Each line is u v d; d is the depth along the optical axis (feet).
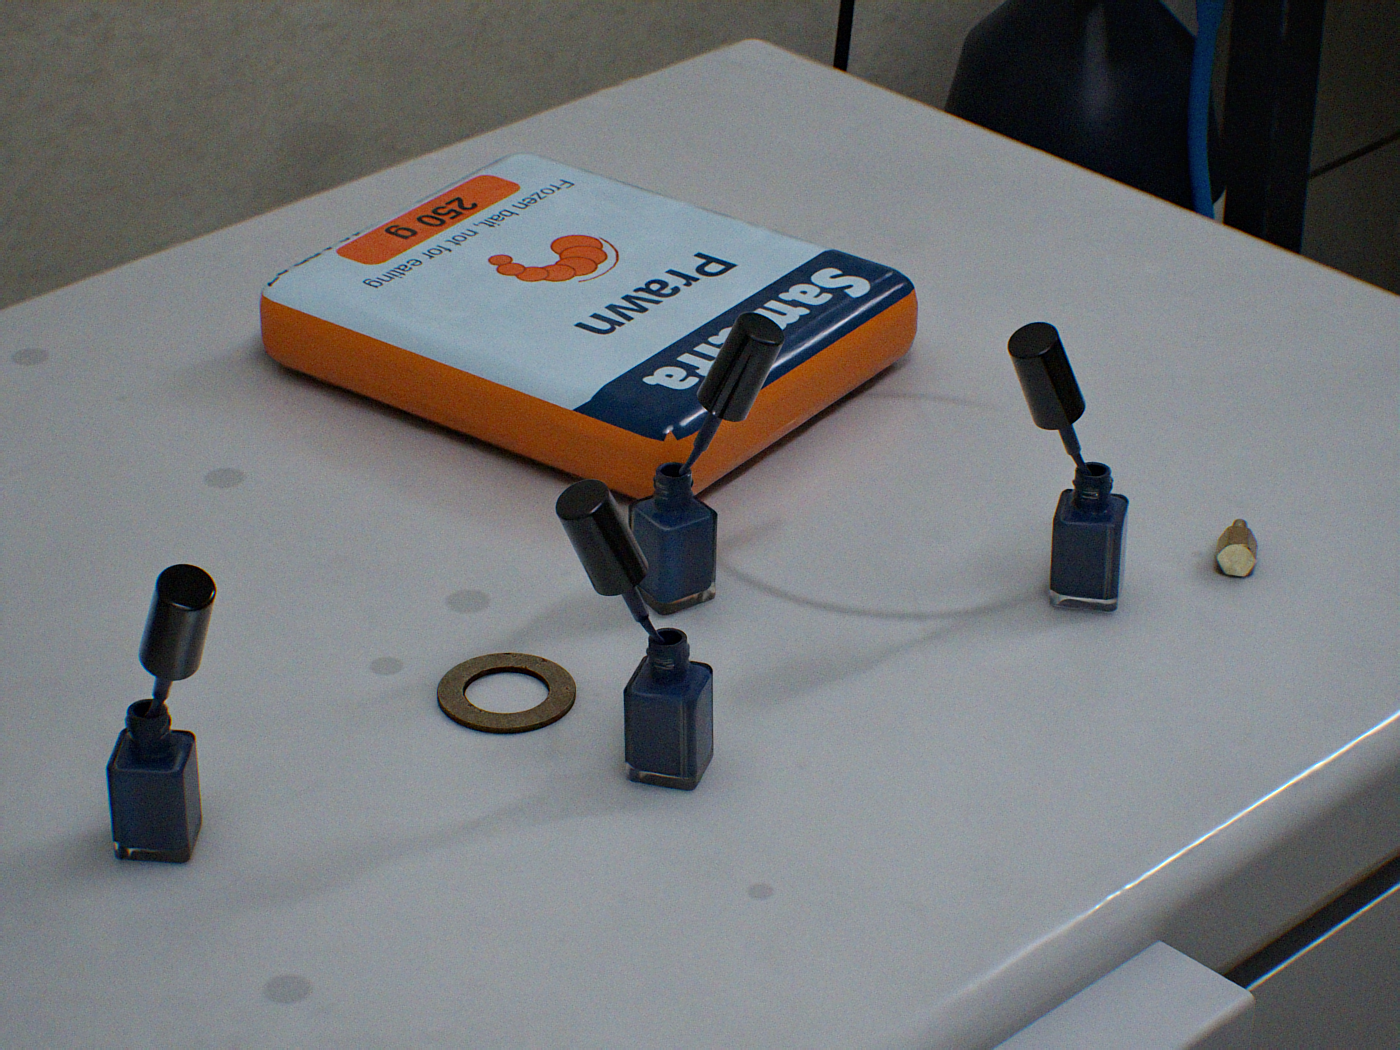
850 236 4.247
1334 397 3.895
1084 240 4.245
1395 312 4.084
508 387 3.687
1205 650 3.426
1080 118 5.068
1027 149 4.484
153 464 3.730
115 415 3.826
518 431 3.697
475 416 3.728
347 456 3.750
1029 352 3.308
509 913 3.036
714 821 3.162
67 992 2.928
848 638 3.439
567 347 3.725
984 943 3.006
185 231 4.553
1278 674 3.389
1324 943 3.380
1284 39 5.810
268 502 3.661
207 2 4.437
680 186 4.369
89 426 3.803
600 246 3.944
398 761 3.240
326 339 3.823
